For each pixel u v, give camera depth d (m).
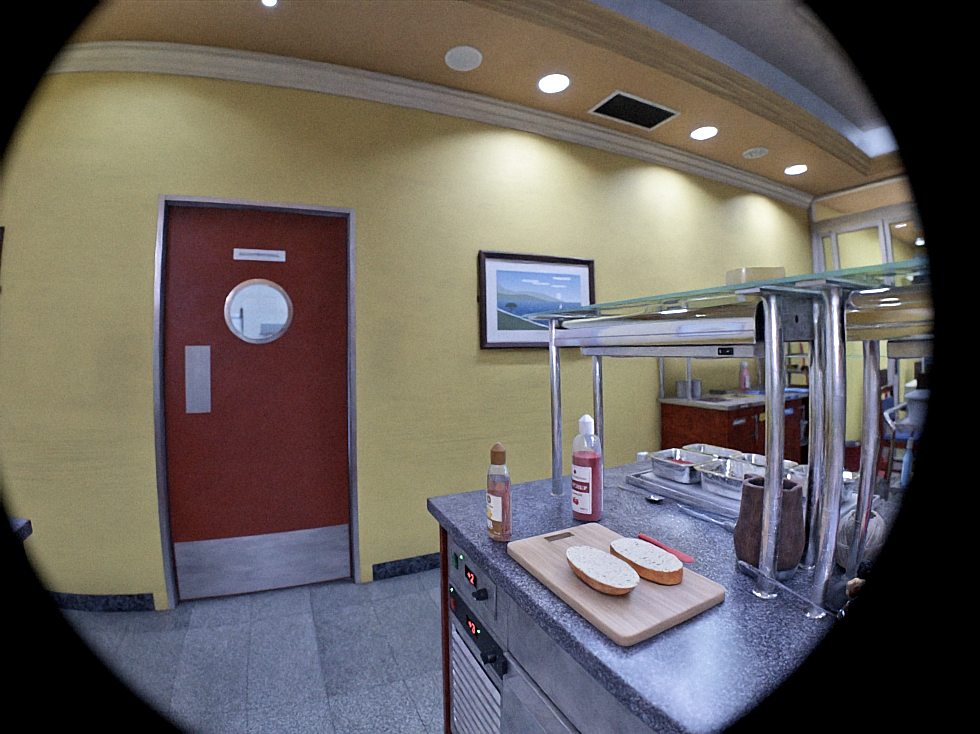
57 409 1.741
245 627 1.799
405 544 2.359
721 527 0.932
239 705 1.310
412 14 1.869
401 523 2.356
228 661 1.552
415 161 2.480
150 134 1.941
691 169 3.416
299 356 2.241
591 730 0.592
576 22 1.987
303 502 2.214
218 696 1.339
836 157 3.151
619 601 0.647
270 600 2.041
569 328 1.150
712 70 2.335
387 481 2.337
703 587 0.662
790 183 3.832
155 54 1.907
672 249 3.280
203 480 2.031
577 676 0.638
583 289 2.903
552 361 1.231
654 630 0.576
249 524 2.103
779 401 0.642
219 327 2.096
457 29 1.980
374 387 2.332
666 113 2.727
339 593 2.139
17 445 1.649
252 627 1.804
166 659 1.498
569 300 2.854
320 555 2.230
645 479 1.273
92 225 1.832
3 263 1.652
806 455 3.205
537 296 2.757
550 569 0.767
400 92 2.430
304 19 1.858
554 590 0.715
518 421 2.673
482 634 0.968
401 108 2.460
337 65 2.228
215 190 2.059
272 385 2.183
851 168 3.319
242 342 2.136
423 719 1.312
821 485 0.696
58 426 1.739
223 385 2.092
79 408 1.782
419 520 2.397
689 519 0.996
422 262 2.471
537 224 2.791
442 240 2.525
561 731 0.628
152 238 1.939
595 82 2.416
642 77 2.341
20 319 1.686
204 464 2.038
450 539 1.167
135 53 1.867
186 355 2.030
